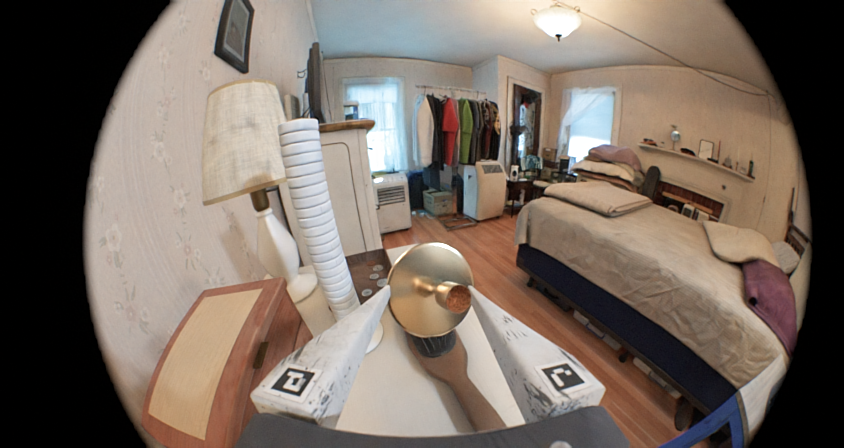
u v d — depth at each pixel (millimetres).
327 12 979
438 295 165
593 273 897
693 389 360
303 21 800
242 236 380
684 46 592
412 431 150
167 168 127
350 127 647
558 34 1004
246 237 399
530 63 2412
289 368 55
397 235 2391
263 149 189
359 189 778
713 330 338
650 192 1753
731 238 470
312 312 290
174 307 128
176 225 157
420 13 1282
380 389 190
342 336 85
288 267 295
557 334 1076
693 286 446
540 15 924
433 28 1587
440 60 2526
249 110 162
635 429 467
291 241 301
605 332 853
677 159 1434
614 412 585
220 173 155
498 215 2787
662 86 1295
